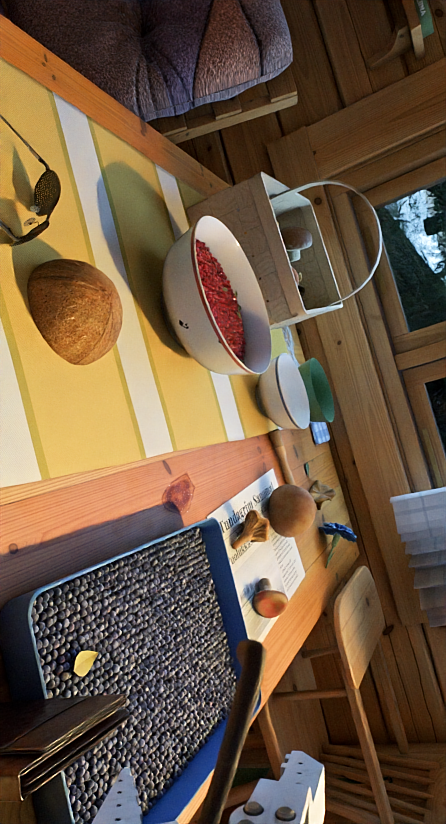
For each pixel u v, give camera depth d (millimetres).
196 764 588
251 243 982
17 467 508
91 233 719
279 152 1476
